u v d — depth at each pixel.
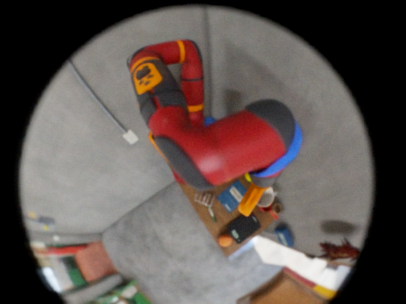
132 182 1.048
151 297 1.097
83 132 0.307
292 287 0.492
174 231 1.491
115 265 1.334
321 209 0.268
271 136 0.090
